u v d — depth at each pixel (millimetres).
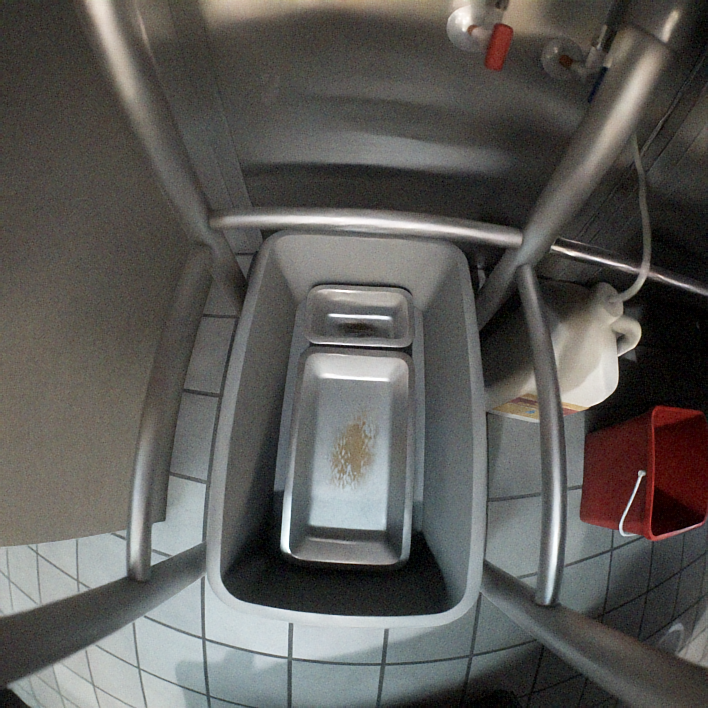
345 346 525
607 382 283
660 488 342
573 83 229
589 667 75
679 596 258
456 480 330
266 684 264
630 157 293
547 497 211
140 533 183
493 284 369
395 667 291
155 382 240
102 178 240
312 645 310
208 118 325
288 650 303
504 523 402
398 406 451
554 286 326
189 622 307
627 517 279
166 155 199
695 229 358
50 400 199
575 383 292
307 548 356
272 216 287
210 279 571
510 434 467
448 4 182
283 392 478
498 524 402
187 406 474
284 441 454
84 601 99
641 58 82
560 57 200
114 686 188
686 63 119
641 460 294
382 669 290
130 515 187
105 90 191
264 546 356
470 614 334
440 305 466
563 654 104
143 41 112
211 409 475
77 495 215
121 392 319
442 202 468
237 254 612
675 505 290
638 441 312
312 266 485
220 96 295
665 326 573
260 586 268
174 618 306
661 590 284
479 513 279
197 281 296
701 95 140
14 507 126
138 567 168
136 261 336
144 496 199
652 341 551
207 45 223
